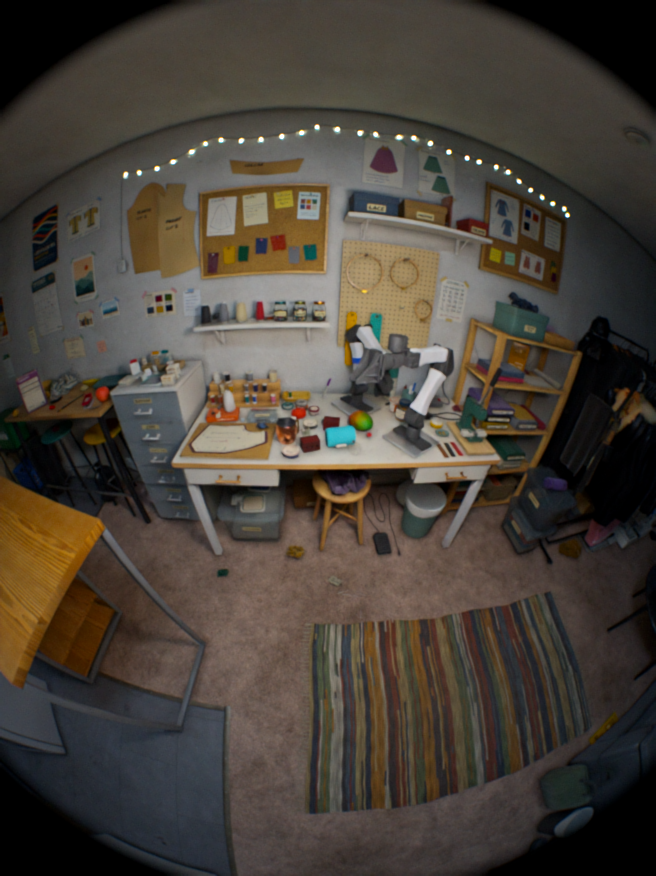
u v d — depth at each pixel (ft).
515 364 4.985
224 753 2.053
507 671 3.042
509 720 2.271
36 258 2.989
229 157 2.906
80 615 2.717
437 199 3.498
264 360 5.102
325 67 1.321
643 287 3.797
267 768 1.957
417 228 3.611
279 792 1.617
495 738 2.068
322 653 3.639
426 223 3.288
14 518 1.500
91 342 4.421
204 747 2.069
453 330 4.923
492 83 0.971
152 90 1.068
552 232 3.549
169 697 2.628
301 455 3.866
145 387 3.913
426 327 4.812
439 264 4.202
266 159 3.019
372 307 4.583
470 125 2.238
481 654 3.416
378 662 3.506
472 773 1.630
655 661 1.433
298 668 3.410
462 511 4.730
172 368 4.006
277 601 4.387
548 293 4.376
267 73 1.378
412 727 2.535
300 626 4.026
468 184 3.263
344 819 1.226
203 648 3.431
